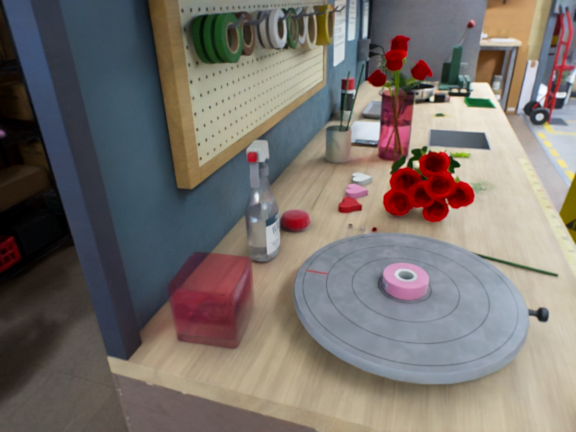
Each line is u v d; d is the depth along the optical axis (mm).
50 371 1767
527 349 599
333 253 746
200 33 627
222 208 876
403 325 578
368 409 518
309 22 1163
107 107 526
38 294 2243
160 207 661
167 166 667
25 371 1770
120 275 560
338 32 1721
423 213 947
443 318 588
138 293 633
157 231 661
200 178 714
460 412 511
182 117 639
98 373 1751
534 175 1172
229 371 577
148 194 628
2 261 2257
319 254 744
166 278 702
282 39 850
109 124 533
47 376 1743
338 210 1006
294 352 605
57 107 436
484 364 513
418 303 619
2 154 2604
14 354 1859
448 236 887
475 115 1775
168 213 685
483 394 534
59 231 2589
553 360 580
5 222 2418
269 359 595
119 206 569
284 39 862
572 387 540
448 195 901
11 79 2677
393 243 771
